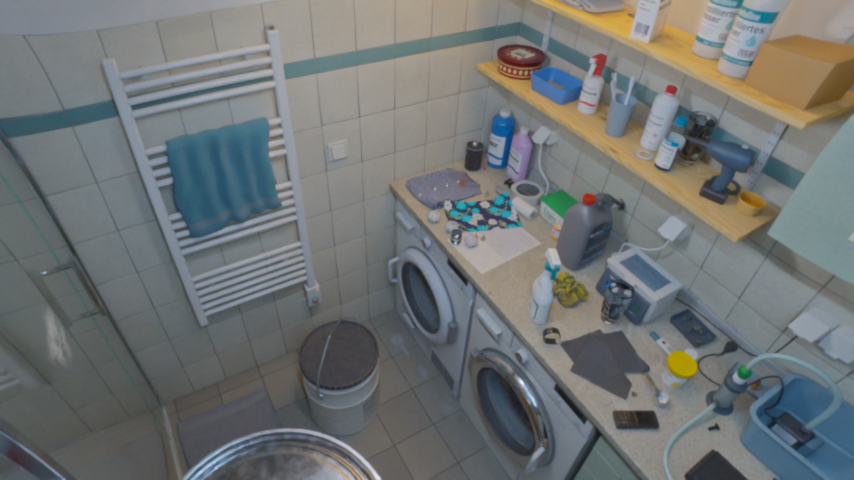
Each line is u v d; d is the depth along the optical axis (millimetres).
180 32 1414
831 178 950
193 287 1870
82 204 1550
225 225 1761
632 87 1659
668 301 1601
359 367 2016
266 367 2449
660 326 1619
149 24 1358
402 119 2017
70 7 1252
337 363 2027
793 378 1328
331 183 2023
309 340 2104
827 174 953
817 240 1002
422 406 2327
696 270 1653
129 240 1711
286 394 2344
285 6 1527
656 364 1506
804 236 1021
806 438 1276
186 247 1850
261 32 1536
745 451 1300
